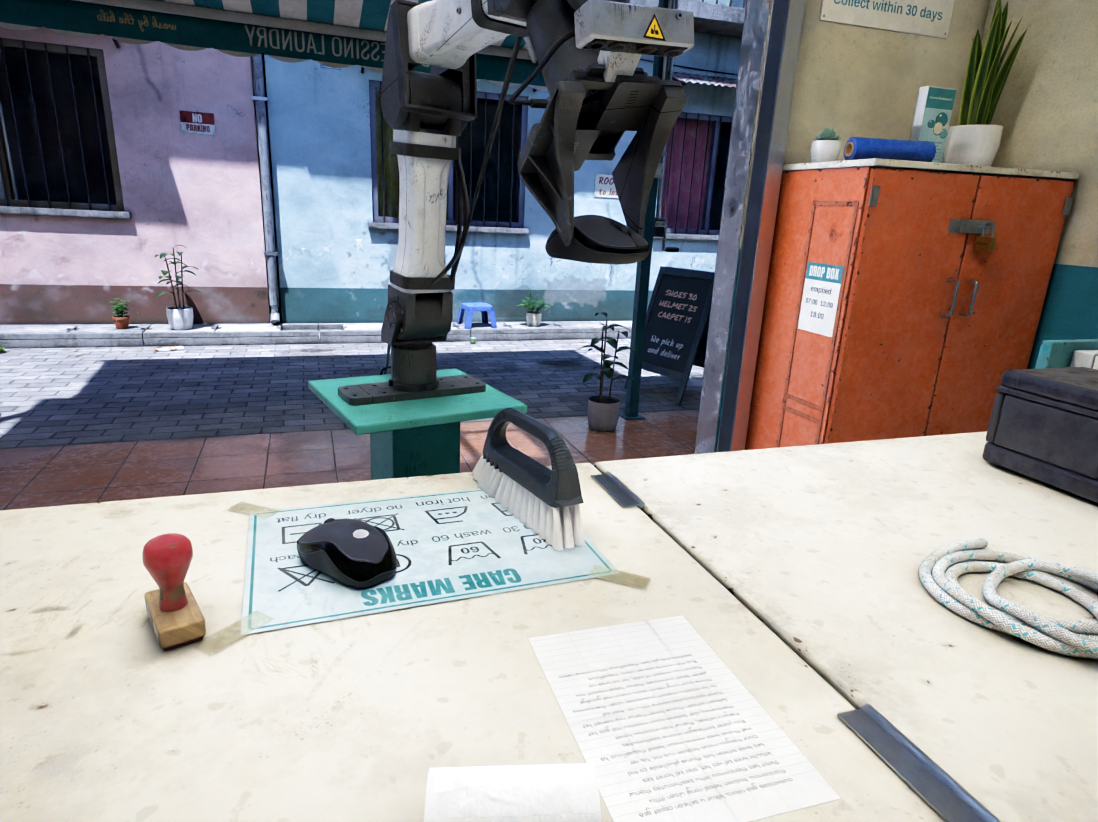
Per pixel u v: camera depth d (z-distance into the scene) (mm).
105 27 3951
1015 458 882
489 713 429
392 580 570
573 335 6598
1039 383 849
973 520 745
